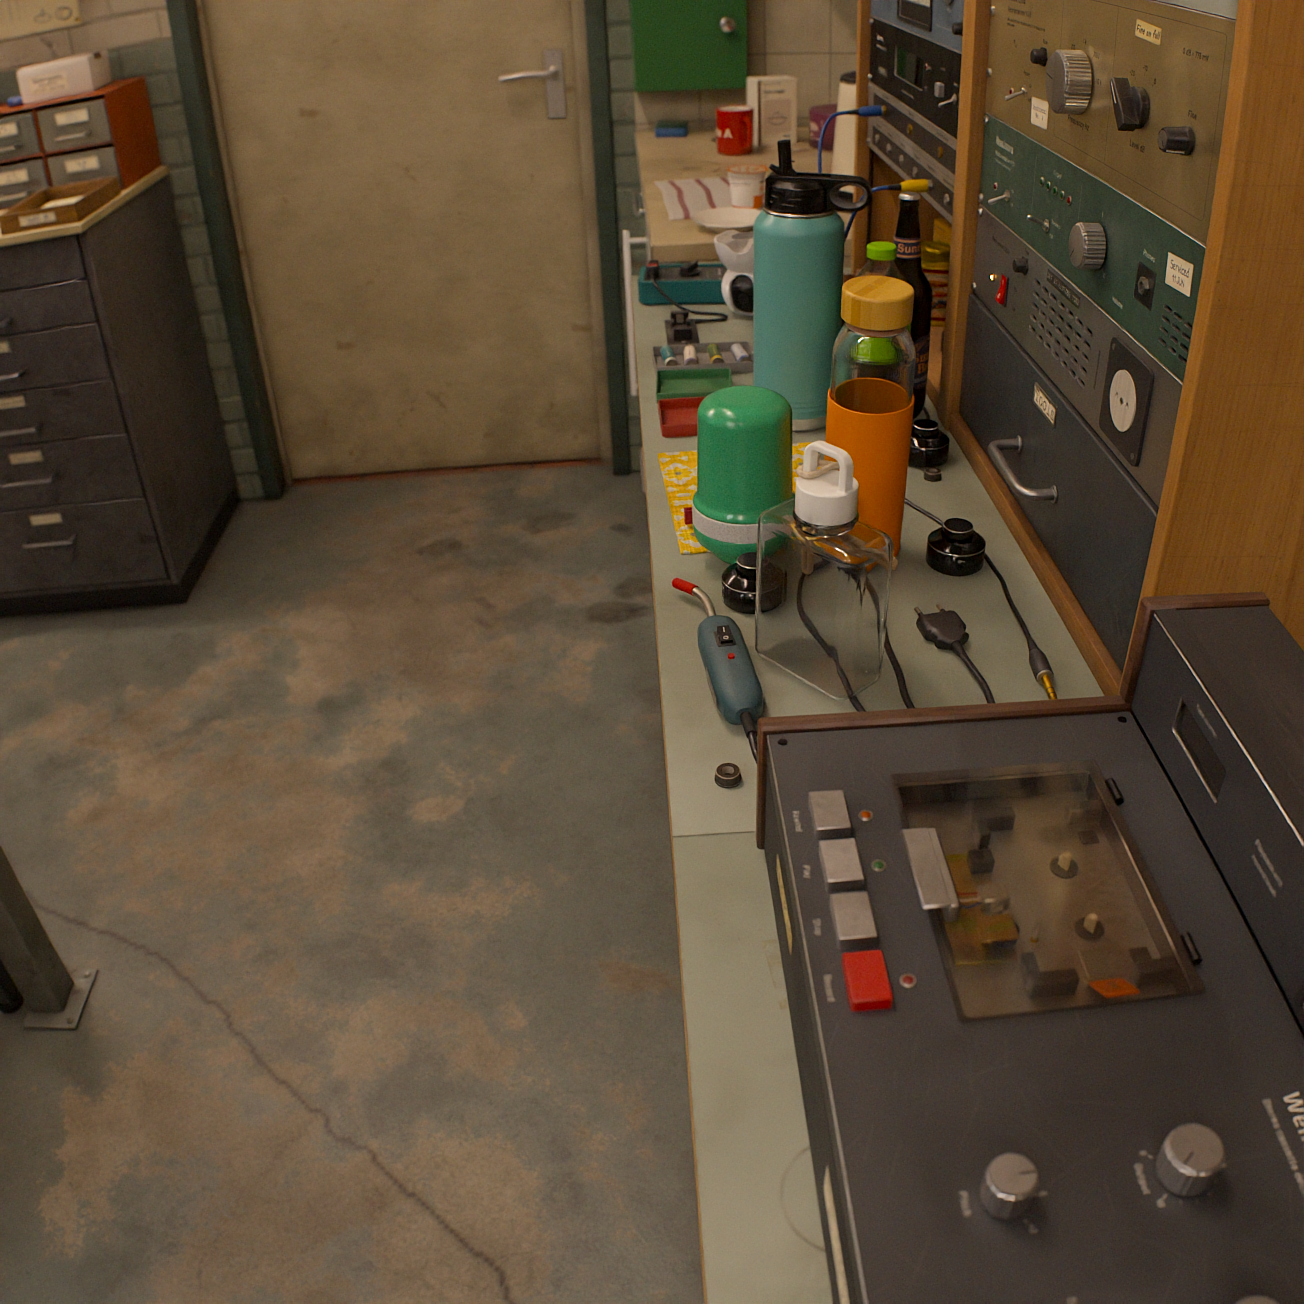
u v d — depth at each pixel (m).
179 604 2.604
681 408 1.257
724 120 2.211
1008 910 0.551
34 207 2.155
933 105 1.162
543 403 3.001
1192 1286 0.373
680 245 1.714
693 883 0.691
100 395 2.259
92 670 2.399
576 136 2.600
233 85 2.471
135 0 2.258
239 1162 1.442
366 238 2.716
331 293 2.793
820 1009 0.491
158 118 2.425
